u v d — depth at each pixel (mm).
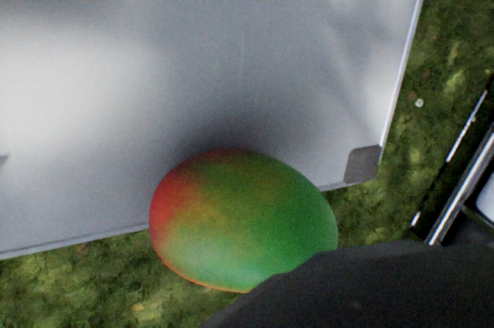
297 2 242
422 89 1361
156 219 222
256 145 275
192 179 220
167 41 222
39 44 199
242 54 243
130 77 223
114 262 1183
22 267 1076
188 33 225
